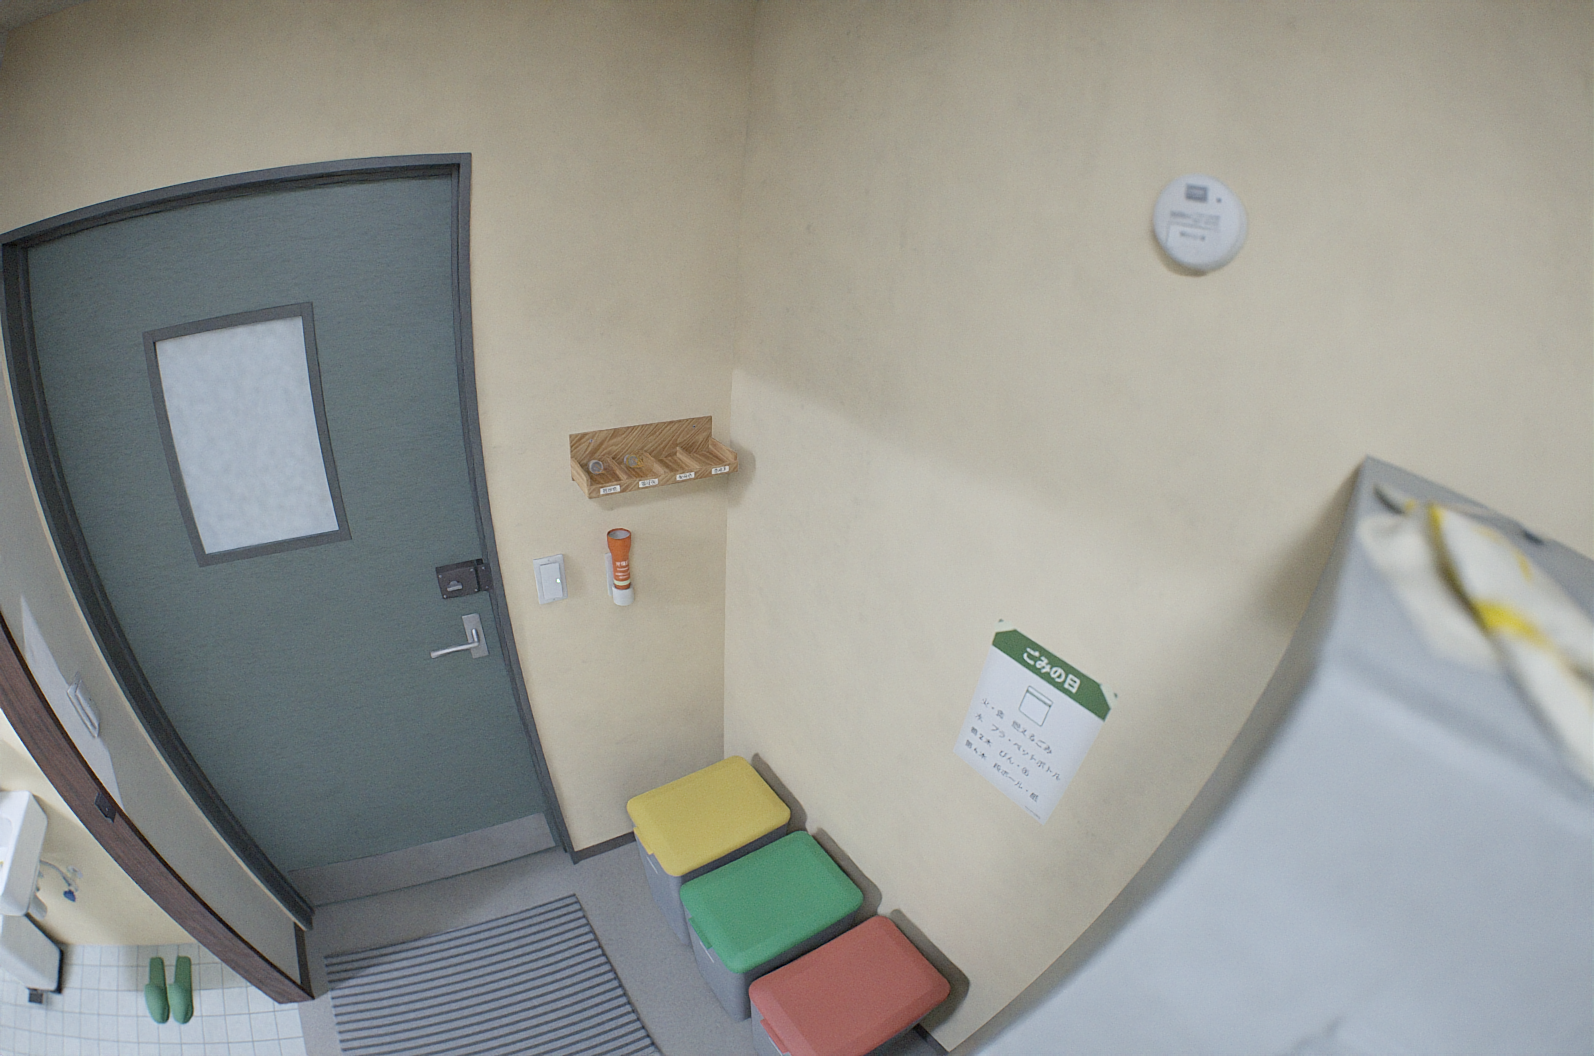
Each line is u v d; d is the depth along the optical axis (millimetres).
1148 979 170
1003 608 797
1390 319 340
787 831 1515
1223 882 148
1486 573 129
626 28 914
